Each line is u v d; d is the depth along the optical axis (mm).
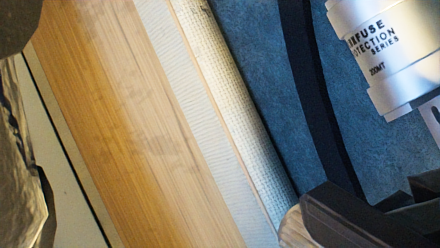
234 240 360
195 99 336
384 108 219
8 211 55
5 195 55
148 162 407
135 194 442
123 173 445
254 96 337
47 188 64
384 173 286
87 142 477
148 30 348
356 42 221
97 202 507
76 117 476
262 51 319
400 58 215
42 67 496
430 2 219
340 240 140
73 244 575
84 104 455
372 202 299
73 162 517
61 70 467
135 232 469
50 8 444
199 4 331
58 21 440
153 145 393
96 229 586
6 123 57
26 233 57
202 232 386
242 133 328
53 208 64
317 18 284
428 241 129
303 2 282
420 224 135
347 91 285
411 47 214
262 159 329
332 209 139
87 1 394
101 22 389
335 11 221
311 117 303
